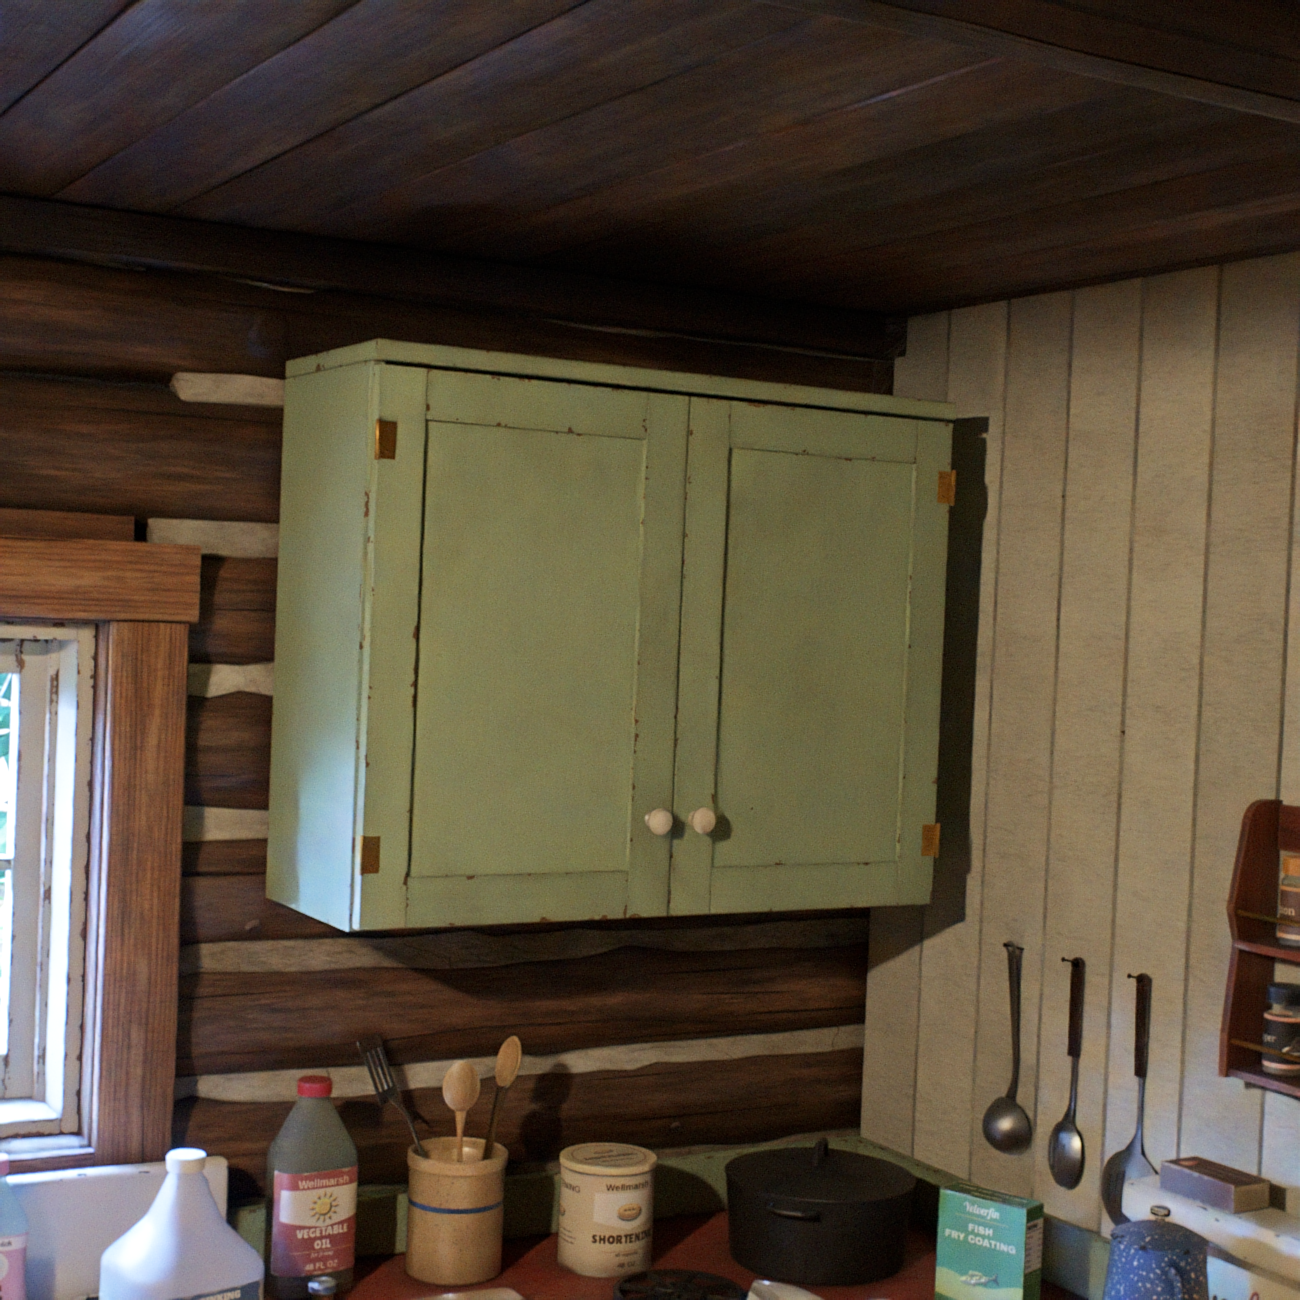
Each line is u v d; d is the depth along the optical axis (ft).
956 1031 9.705
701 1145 10.068
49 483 8.263
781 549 8.773
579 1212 8.849
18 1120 8.370
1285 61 4.557
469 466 8.012
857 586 8.984
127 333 8.405
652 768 8.460
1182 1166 7.942
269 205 7.980
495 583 8.090
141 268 8.458
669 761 8.500
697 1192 9.796
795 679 8.837
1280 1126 7.969
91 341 8.350
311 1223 8.368
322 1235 8.397
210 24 5.473
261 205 7.986
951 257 8.495
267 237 8.481
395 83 6.021
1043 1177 9.147
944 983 9.792
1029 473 9.348
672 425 8.442
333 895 8.013
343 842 7.936
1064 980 9.060
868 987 10.321
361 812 7.829
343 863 7.931
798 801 8.871
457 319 9.164
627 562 8.390
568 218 7.991
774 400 8.700
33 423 8.205
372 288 8.734
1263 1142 8.042
